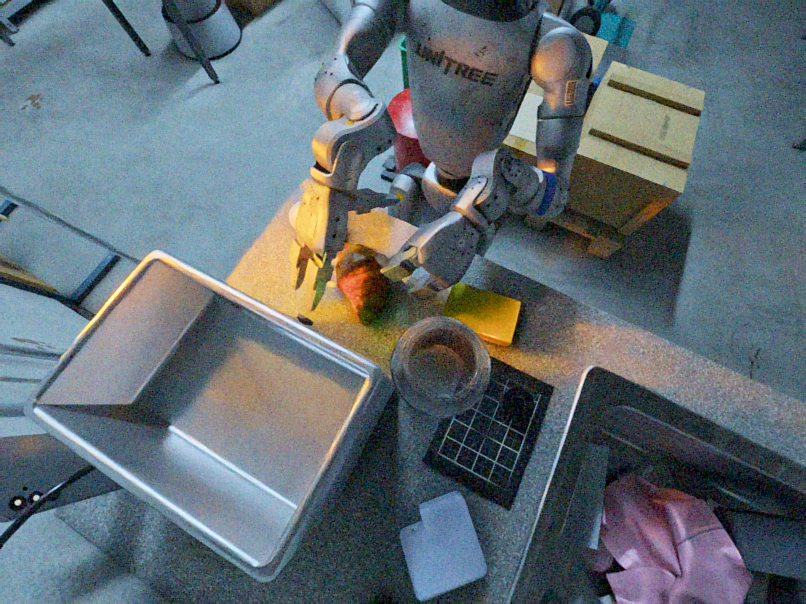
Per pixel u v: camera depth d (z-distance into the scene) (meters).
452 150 0.602
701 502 0.514
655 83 1.260
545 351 0.472
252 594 0.373
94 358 0.286
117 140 1.759
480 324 0.454
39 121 1.806
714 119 1.850
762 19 2.181
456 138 0.568
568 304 0.497
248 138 1.767
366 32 0.429
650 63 2.004
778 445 0.431
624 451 0.582
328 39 2.048
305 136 1.774
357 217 0.546
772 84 1.959
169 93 1.881
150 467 0.259
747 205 1.649
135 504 0.402
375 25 0.432
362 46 0.436
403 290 0.503
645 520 0.526
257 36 2.055
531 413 0.420
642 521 0.527
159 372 0.359
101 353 0.290
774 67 2.014
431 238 0.374
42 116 1.819
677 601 0.470
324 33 2.068
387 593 0.374
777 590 0.499
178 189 1.650
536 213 0.469
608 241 1.420
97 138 1.763
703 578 0.465
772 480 0.425
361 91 0.363
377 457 0.423
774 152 1.773
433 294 0.439
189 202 1.624
